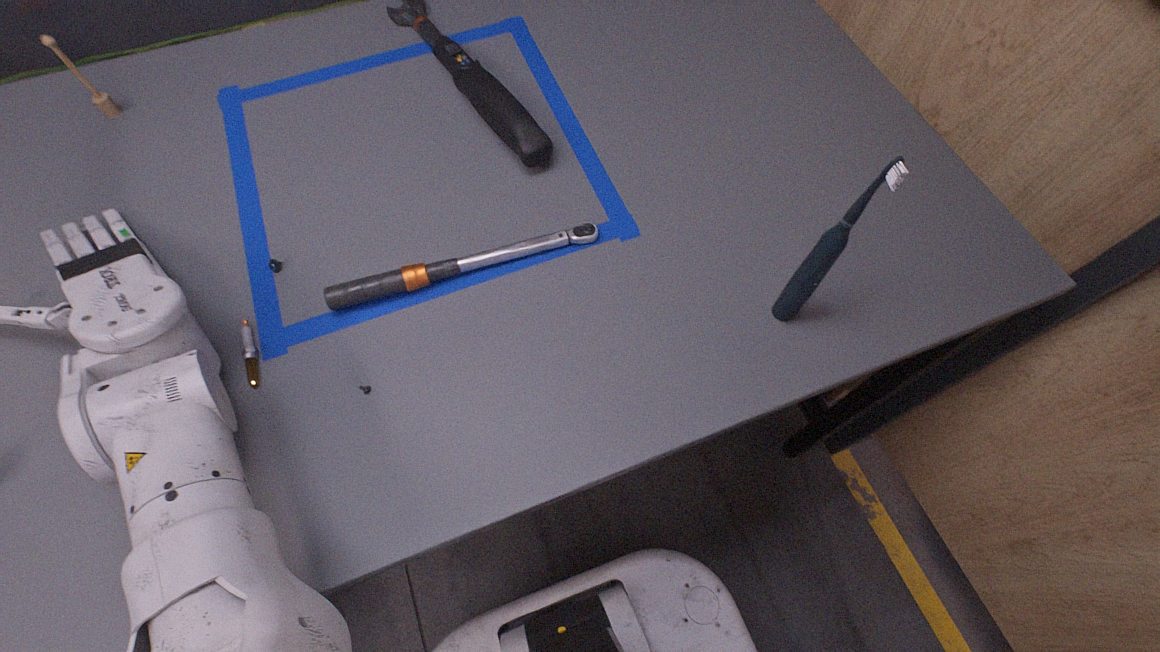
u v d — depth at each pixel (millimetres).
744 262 644
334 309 594
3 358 582
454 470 536
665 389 574
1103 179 651
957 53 766
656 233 660
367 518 516
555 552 1247
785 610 1200
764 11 842
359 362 584
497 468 537
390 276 597
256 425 553
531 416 560
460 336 598
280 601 357
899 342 601
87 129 724
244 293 619
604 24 826
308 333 598
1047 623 936
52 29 734
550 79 773
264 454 541
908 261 647
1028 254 653
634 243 654
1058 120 676
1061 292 635
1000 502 947
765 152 718
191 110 740
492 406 564
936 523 1116
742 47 806
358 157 708
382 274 598
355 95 756
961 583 1227
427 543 507
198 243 648
